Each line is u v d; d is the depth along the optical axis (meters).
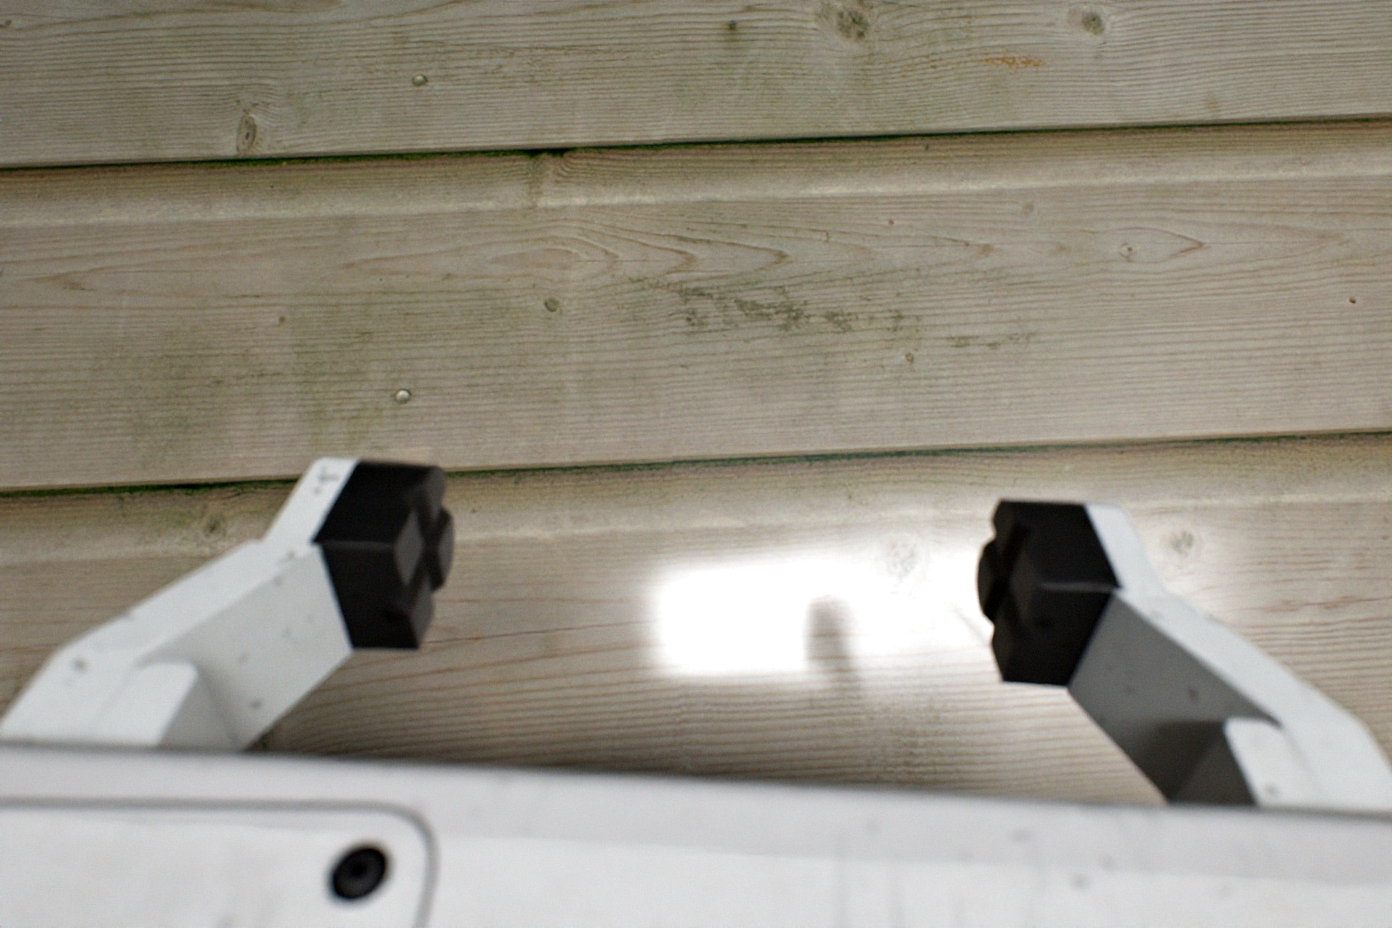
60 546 0.221
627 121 0.254
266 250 0.242
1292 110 0.257
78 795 0.061
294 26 0.260
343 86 0.255
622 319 0.238
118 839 0.058
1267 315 0.241
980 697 0.214
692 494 0.226
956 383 0.235
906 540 0.224
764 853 0.060
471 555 0.221
